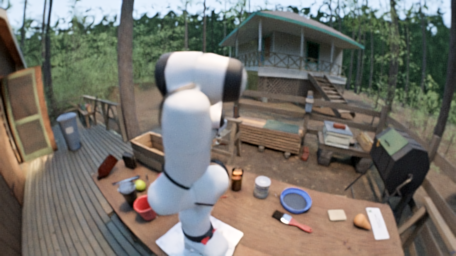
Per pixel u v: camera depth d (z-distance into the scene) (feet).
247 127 9.414
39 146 5.972
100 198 4.769
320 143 7.198
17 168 3.135
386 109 6.201
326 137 7.054
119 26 7.252
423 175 1.931
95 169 6.468
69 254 2.046
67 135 7.252
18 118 4.285
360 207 2.007
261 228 2.003
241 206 2.452
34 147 5.637
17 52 3.827
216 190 1.362
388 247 1.002
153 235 1.784
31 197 3.053
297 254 1.503
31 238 1.558
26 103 4.809
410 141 2.508
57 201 3.723
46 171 5.104
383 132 3.867
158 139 3.860
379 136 3.942
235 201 2.566
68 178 5.274
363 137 6.662
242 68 1.003
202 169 1.089
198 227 1.407
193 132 0.889
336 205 2.214
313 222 1.976
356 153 6.257
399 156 2.517
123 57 8.032
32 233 1.746
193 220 1.388
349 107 7.822
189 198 1.211
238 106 11.805
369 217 1.714
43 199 3.392
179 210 1.200
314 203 2.365
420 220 1.371
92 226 3.441
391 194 2.660
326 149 7.125
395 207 3.274
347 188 5.291
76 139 7.925
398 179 2.541
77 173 6.002
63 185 4.715
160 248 1.601
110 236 3.349
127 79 8.663
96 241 2.973
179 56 0.994
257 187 2.587
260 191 2.566
